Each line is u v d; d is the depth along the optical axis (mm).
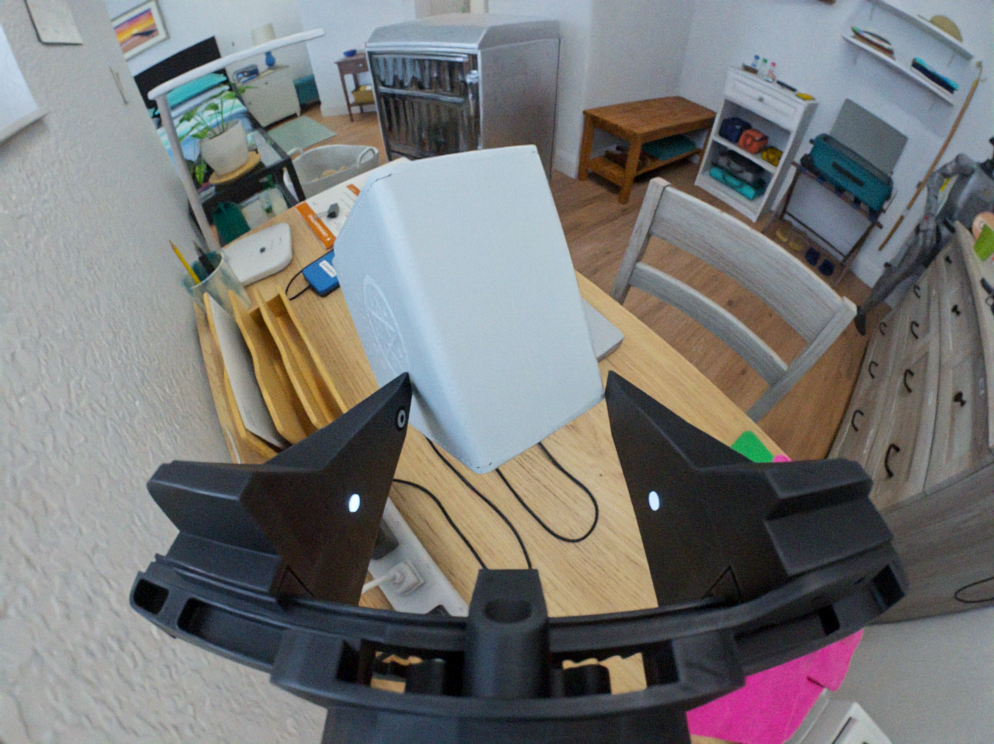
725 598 55
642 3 1325
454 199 91
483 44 1069
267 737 149
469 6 2539
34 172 156
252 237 626
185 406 379
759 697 234
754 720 220
